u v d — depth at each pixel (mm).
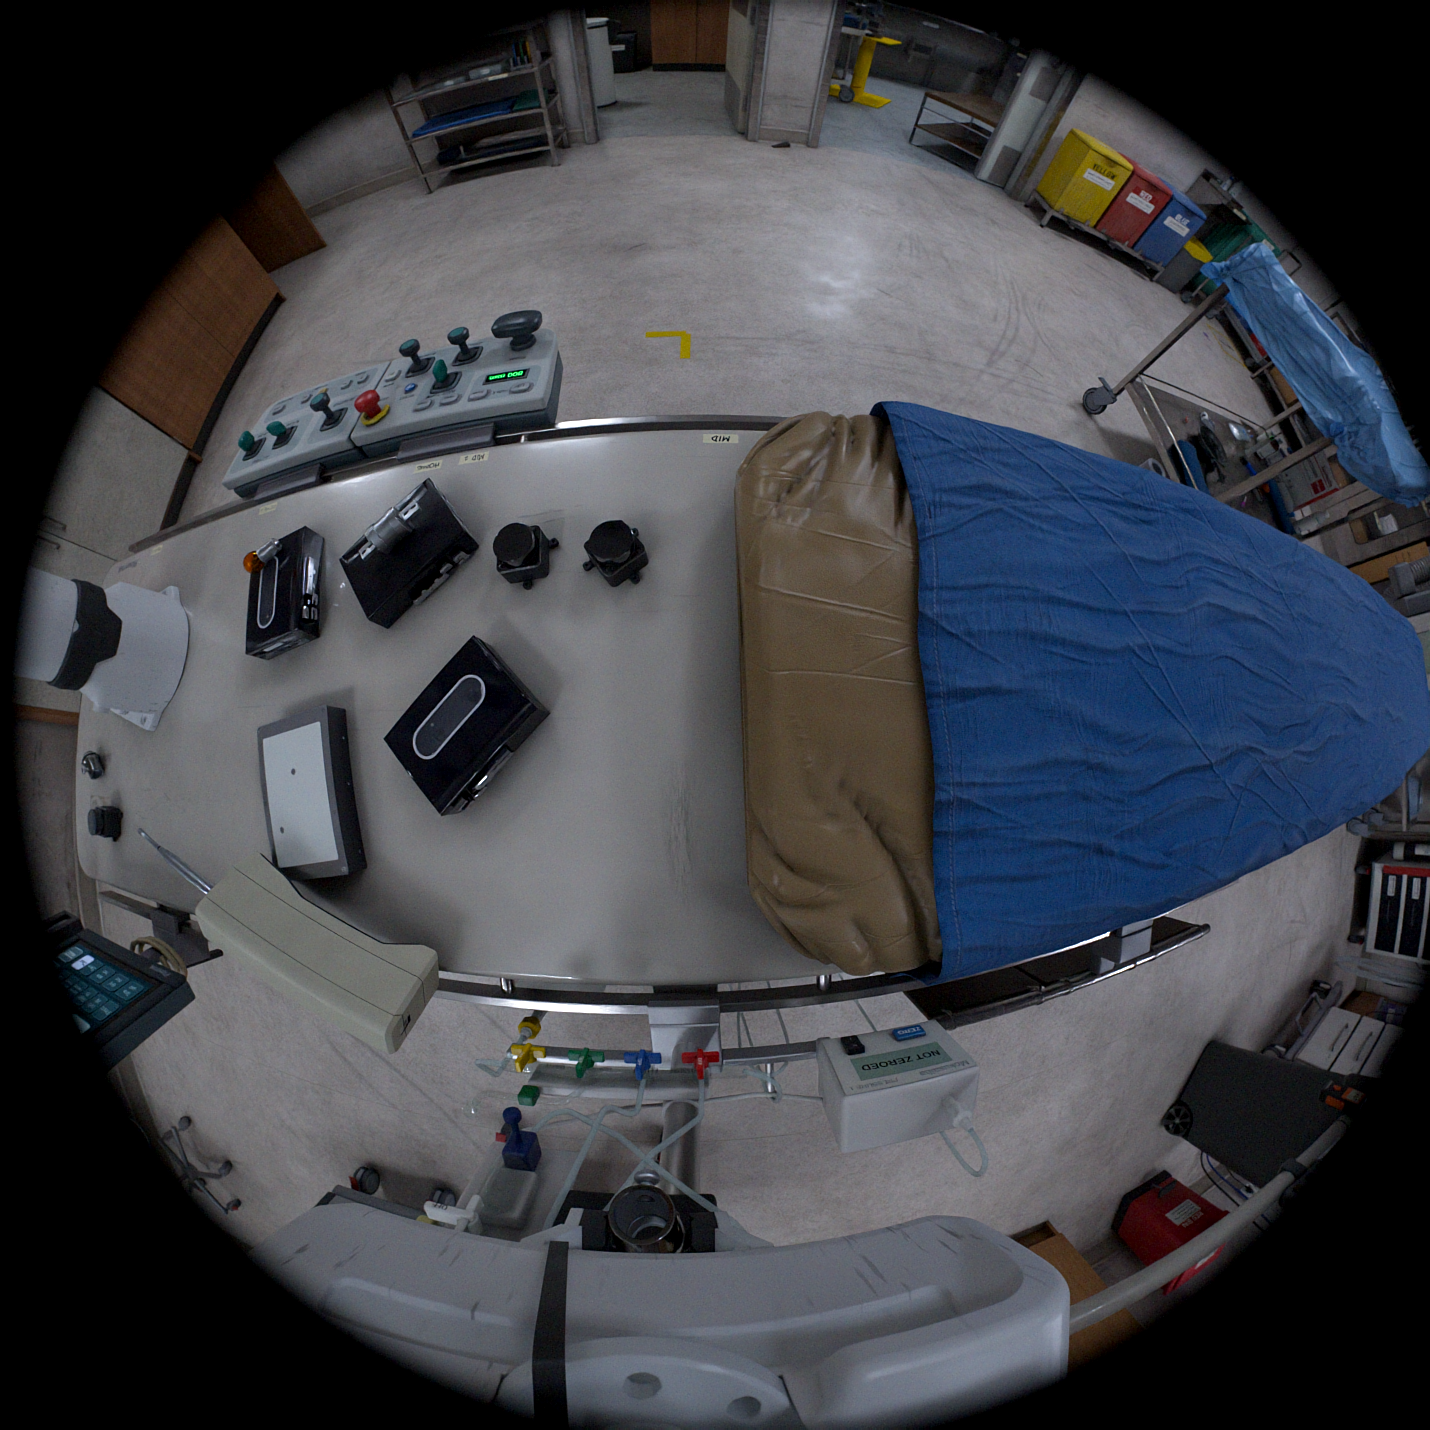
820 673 281
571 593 348
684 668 348
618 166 1458
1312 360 486
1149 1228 826
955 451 300
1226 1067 997
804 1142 1025
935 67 1913
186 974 264
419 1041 968
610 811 332
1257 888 1258
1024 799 273
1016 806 273
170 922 274
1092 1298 187
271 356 1171
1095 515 309
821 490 299
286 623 293
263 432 338
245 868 241
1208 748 294
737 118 1505
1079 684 288
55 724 689
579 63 956
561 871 323
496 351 374
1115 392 1253
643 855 330
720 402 1264
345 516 338
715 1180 987
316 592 321
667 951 323
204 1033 838
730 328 1313
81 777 259
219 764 297
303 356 1182
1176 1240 690
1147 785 284
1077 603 295
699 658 350
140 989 184
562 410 1221
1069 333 1514
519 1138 170
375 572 305
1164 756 289
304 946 226
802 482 299
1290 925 1263
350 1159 857
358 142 973
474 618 339
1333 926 1305
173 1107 728
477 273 1286
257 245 1028
